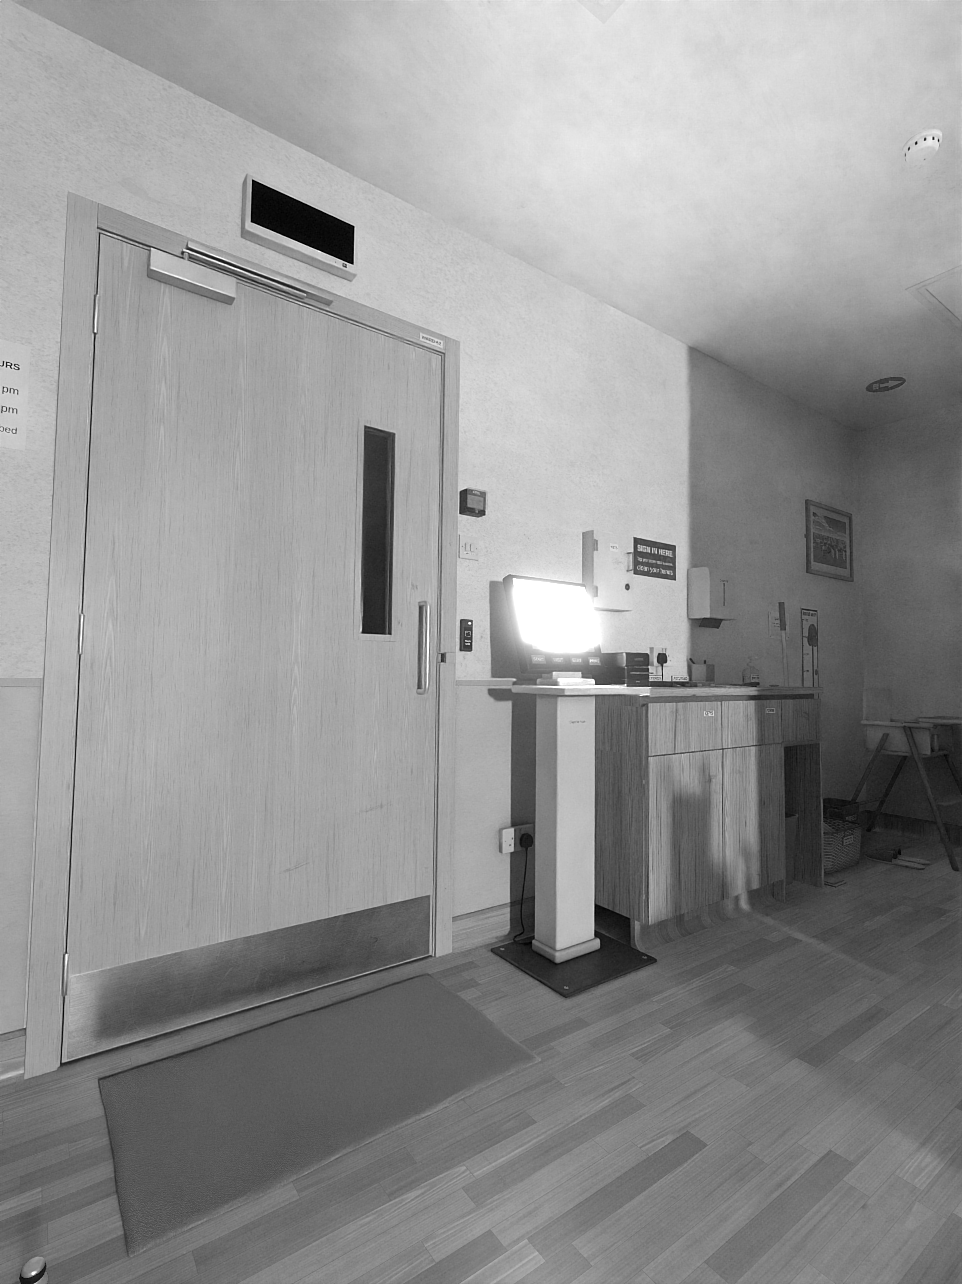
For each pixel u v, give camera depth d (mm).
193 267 1706
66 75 1590
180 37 1612
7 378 1496
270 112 1825
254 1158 1223
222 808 1744
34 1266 967
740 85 1724
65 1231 1067
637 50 1631
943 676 3706
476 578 2282
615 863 2281
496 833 2291
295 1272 999
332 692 1944
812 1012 1793
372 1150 1256
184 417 1724
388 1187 1166
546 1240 1061
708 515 3131
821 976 2009
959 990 1930
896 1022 1746
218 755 1743
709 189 2094
